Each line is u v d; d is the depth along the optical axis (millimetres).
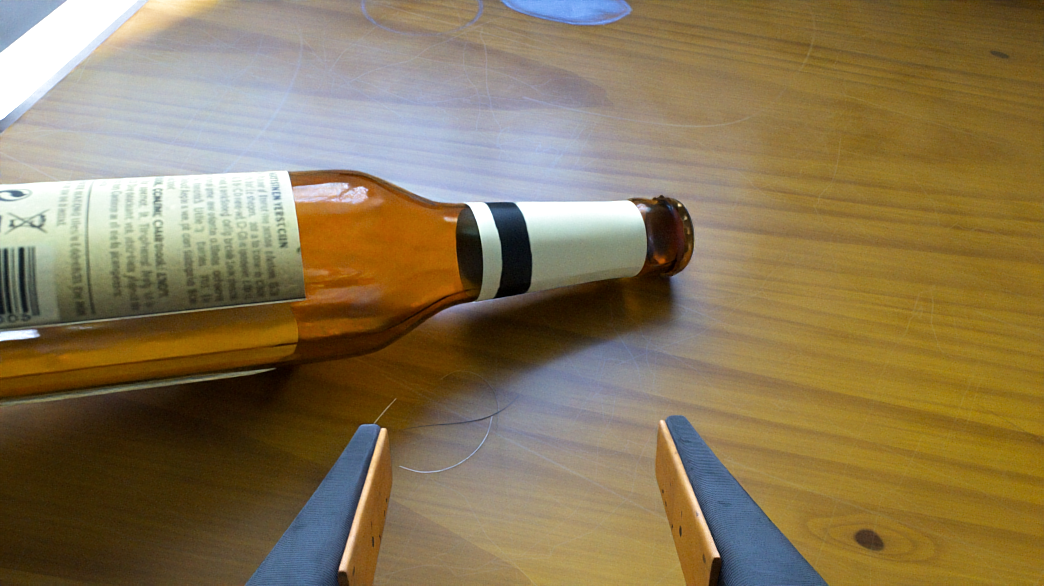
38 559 169
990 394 218
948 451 204
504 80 313
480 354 216
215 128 278
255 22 330
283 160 268
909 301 241
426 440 195
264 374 206
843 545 184
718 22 359
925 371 222
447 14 347
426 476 189
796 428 206
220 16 332
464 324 223
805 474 196
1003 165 295
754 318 232
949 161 295
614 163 280
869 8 379
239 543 174
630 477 192
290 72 306
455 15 346
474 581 172
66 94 286
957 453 204
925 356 226
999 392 219
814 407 211
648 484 191
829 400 213
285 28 329
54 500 178
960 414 213
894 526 188
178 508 179
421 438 196
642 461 196
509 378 211
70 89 288
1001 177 290
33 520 174
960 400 216
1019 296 246
